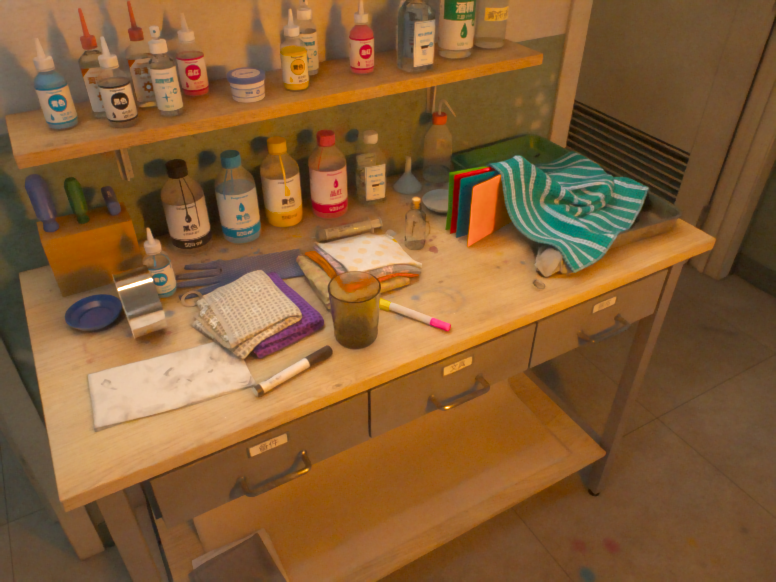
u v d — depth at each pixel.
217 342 0.981
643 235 1.218
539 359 1.196
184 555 1.396
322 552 1.402
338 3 1.169
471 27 1.197
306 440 0.976
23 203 1.078
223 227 1.199
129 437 0.837
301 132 1.271
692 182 2.474
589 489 1.760
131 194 1.164
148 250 1.025
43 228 1.033
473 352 1.075
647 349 1.413
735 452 1.874
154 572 0.967
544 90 1.541
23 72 0.977
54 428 0.849
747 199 2.339
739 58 2.165
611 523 1.685
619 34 2.576
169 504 0.899
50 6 0.949
